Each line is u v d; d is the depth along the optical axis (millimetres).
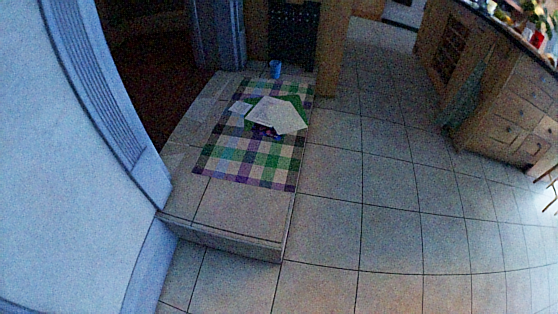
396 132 1397
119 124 505
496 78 876
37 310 206
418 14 2543
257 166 914
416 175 1197
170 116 1085
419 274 866
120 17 1661
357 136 1353
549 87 645
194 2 985
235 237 740
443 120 1296
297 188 1125
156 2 1637
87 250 426
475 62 1078
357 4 2728
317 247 952
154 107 1133
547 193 1127
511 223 990
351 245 959
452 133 1399
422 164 1249
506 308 674
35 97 231
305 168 1197
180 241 932
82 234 411
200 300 787
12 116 180
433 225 1011
